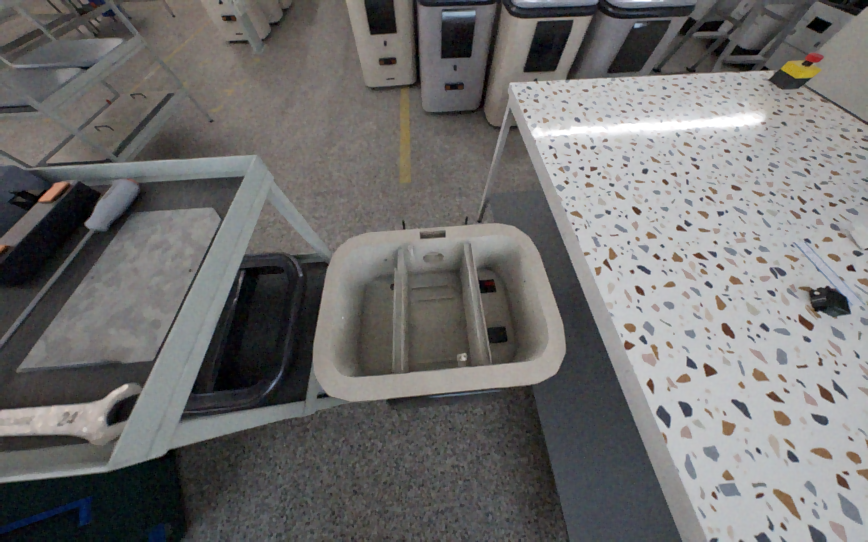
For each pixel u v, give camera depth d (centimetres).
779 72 76.1
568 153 61.1
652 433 33.4
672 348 37.4
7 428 23.0
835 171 57.0
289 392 54.9
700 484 29.5
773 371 35.7
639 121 67.8
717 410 33.3
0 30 305.8
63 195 34.8
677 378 35.3
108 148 142.5
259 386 50.6
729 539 27.1
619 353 38.6
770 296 41.5
